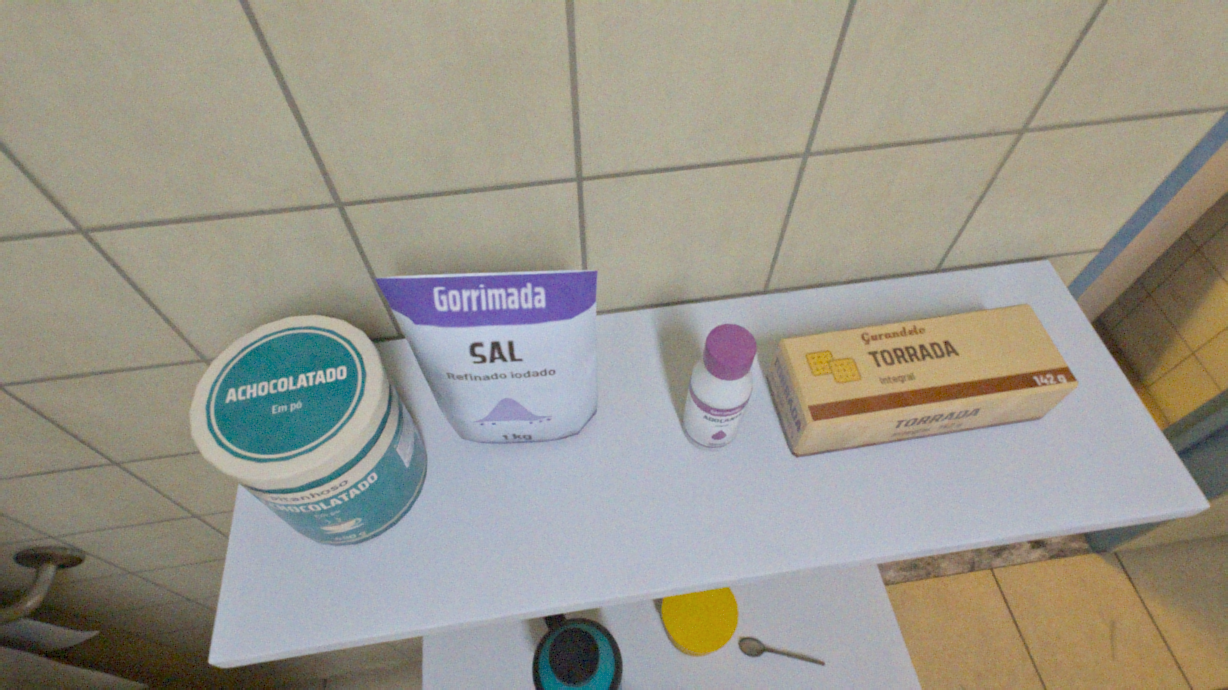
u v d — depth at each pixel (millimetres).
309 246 456
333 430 371
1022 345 483
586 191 452
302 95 364
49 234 416
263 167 399
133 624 1065
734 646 984
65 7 312
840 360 477
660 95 398
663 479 486
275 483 362
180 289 472
